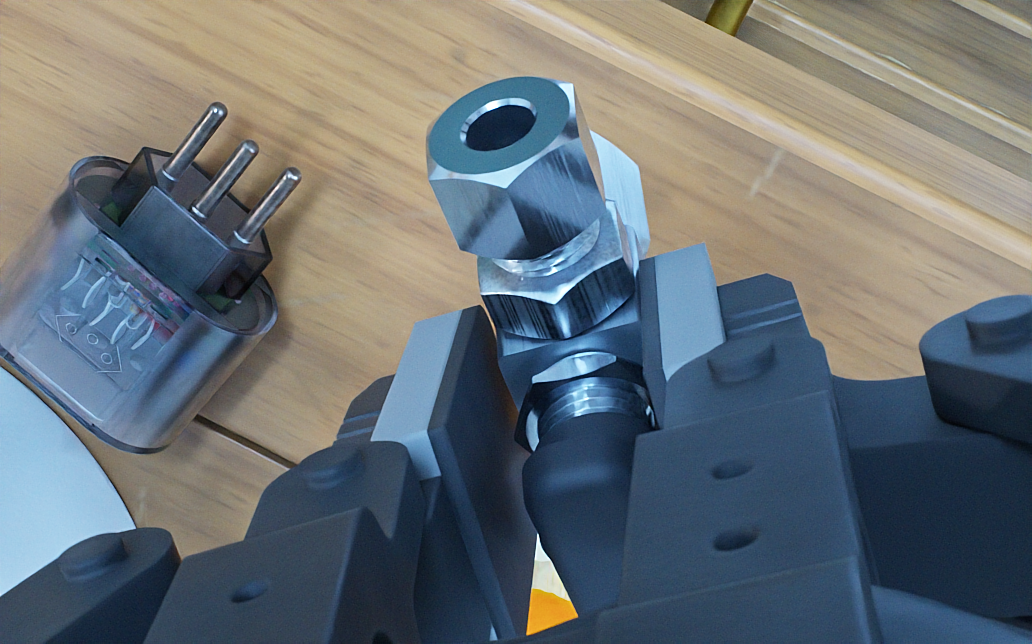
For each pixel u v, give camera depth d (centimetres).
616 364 15.8
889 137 32.6
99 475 38.6
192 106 34.3
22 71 35.0
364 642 9.7
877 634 7.8
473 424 14.7
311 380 36.4
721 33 33.9
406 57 32.6
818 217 31.7
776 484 9.1
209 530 38.9
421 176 33.6
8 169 36.1
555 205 15.1
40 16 34.4
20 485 36.4
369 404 16.0
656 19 33.1
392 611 10.7
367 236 34.5
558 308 15.7
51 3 34.2
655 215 32.6
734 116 31.4
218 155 34.6
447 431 13.5
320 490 12.7
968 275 31.4
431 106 32.9
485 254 15.6
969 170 32.8
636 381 15.9
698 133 31.7
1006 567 11.5
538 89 15.4
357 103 33.3
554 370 15.9
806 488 8.9
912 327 32.2
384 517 11.7
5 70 35.1
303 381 36.4
